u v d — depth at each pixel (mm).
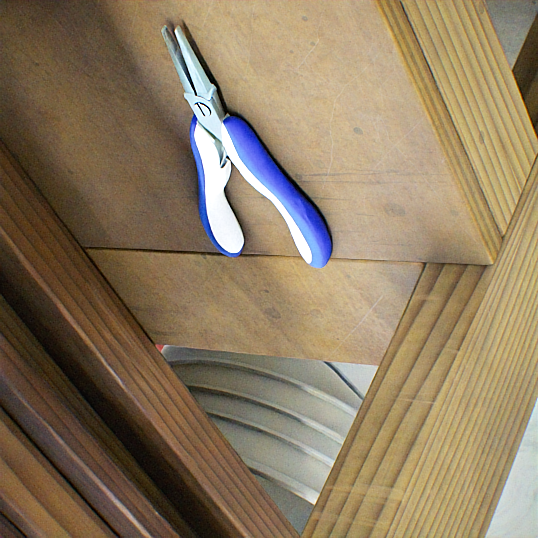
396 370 564
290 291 670
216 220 622
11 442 711
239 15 522
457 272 590
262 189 586
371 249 611
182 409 803
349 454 543
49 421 702
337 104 540
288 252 643
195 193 636
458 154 547
